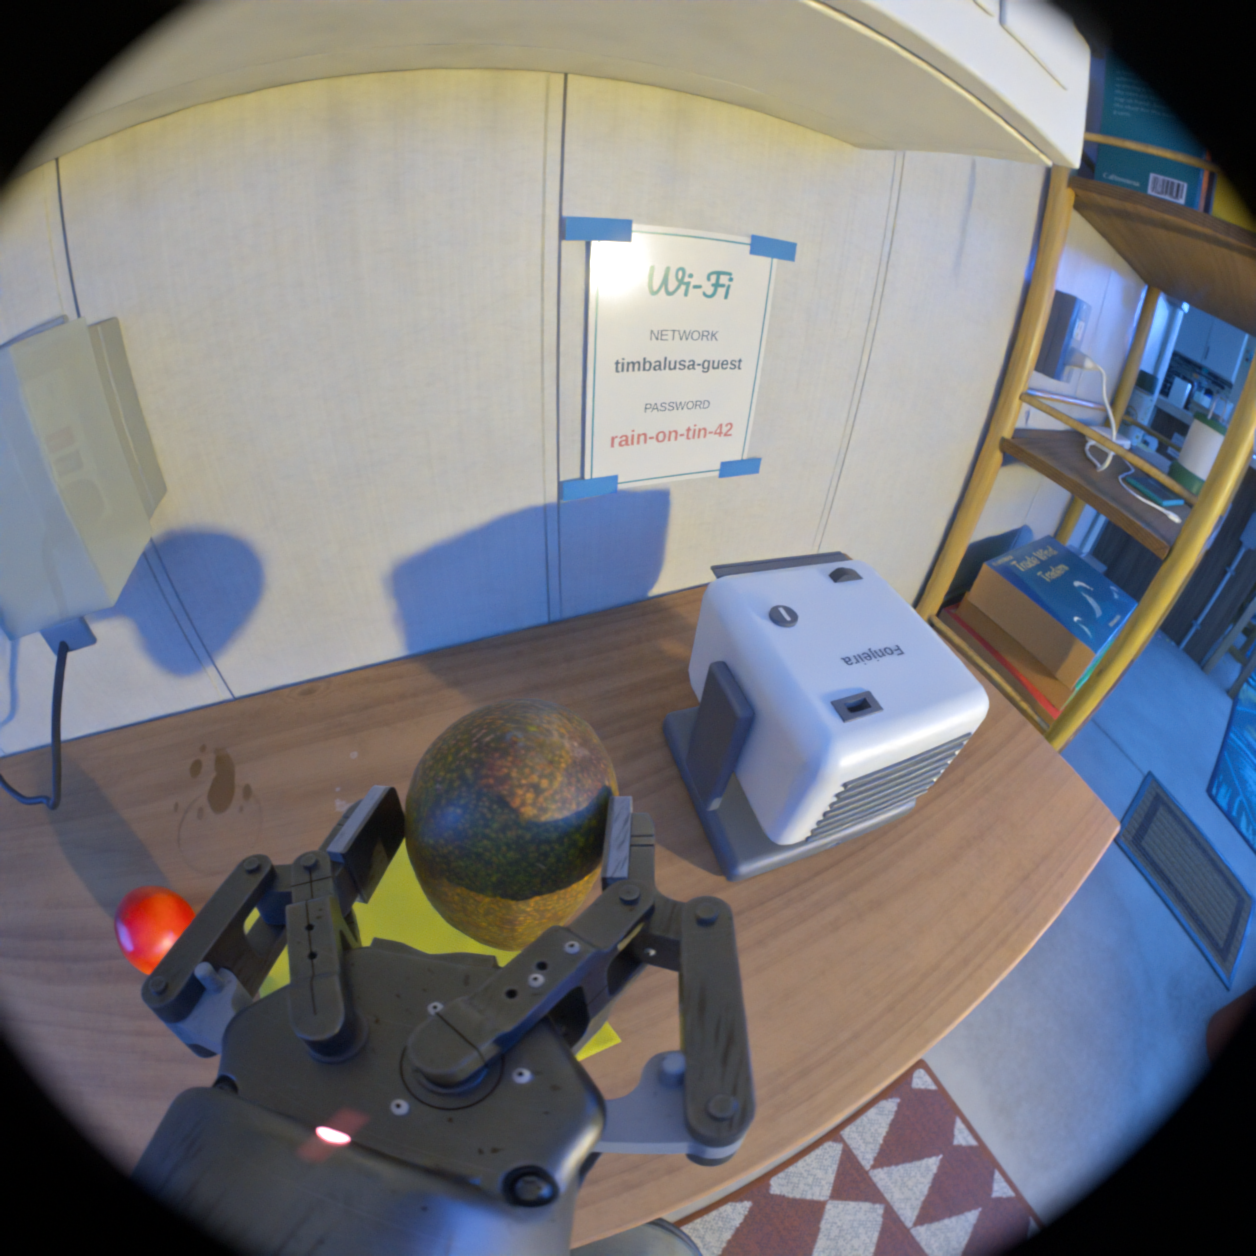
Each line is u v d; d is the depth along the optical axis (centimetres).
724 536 49.4
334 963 8.5
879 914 26.6
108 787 27.7
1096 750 109.2
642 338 33.4
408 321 27.0
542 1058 7.4
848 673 23.8
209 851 26.3
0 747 26.1
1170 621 151.2
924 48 10.5
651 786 34.0
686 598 49.8
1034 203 36.2
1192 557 33.7
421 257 24.9
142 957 16.8
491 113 20.5
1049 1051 53.4
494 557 40.4
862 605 28.0
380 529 34.8
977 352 47.7
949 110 15.5
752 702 25.4
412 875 27.7
